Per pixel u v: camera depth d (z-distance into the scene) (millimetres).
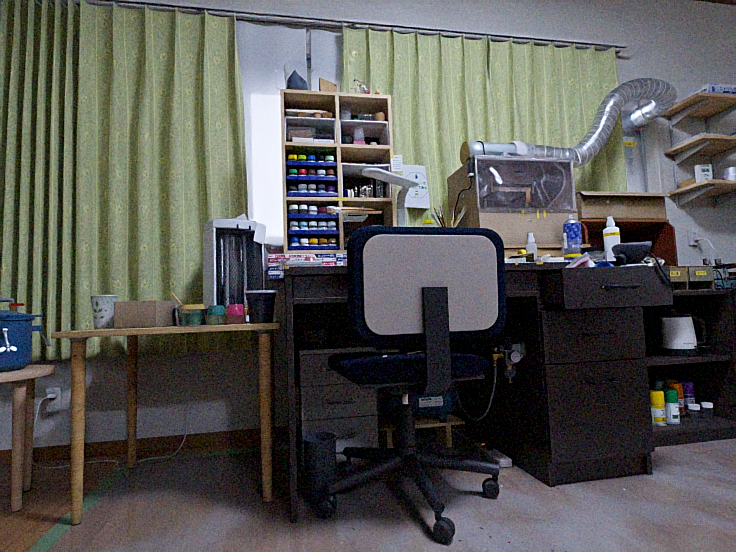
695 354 1751
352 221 1707
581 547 984
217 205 1865
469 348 1864
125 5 1928
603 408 1350
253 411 1919
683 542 989
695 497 1212
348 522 1143
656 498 1215
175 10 1898
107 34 1877
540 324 1346
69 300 1732
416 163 2092
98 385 1812
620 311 1390
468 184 1782
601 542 1002
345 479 1191
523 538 1032
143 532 1131
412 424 1296
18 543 1098
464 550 990
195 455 1748
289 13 2016
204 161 1881
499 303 1146
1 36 1761
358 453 1425
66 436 1774
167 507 1276
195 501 1310
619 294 1263
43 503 1338
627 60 2454
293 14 2019
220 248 1515
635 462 1388
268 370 1311
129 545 1068
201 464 1641
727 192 2405
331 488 1166
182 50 1928
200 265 1884
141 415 1833
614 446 1346
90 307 1755
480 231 1140
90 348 1743
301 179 1639
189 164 1903
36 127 1745
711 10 2599
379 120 1754
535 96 2201
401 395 1311
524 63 2258
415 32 2133
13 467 1288
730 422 1699
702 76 2545
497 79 2234
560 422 1319
